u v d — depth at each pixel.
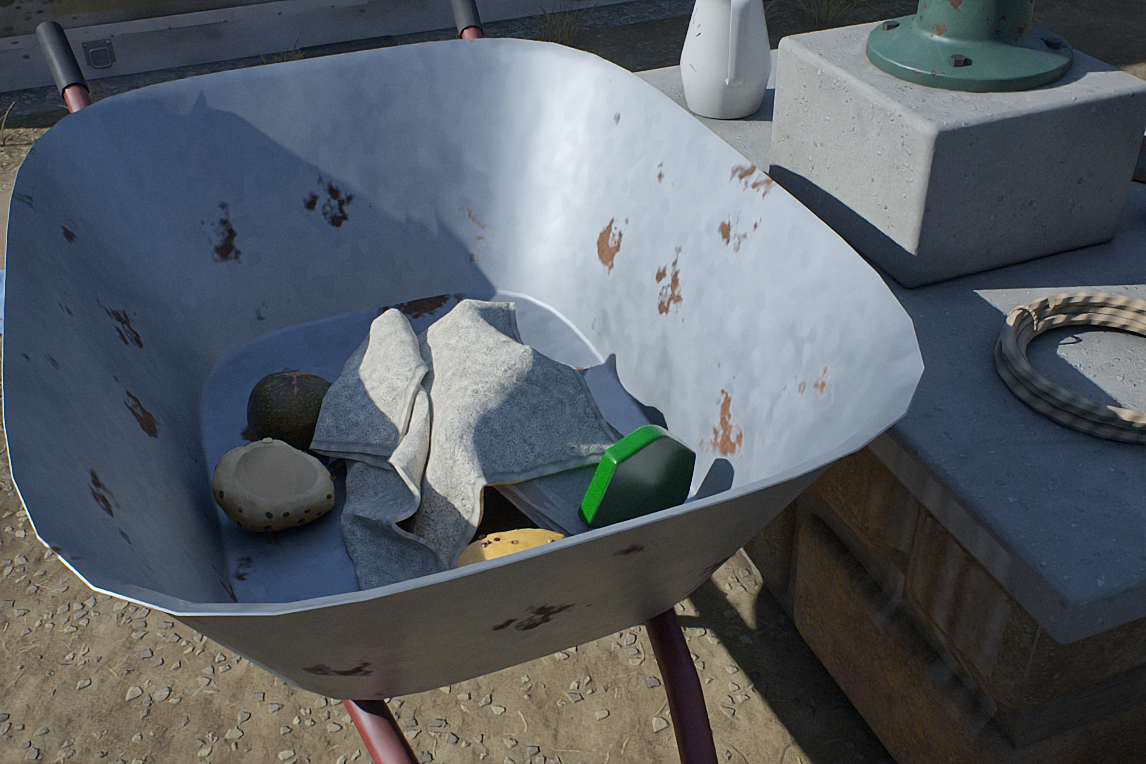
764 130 1.452
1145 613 0.830
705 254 1.029
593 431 1.008
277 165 1.221
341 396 1.035
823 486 1.170
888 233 1.124
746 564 1.457
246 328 1.215
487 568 0.596
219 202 1.201
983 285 1.130
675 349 1.058
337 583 0.936
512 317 1.112
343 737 1.254
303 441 1.051
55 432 0.759
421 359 1.038
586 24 3.204
